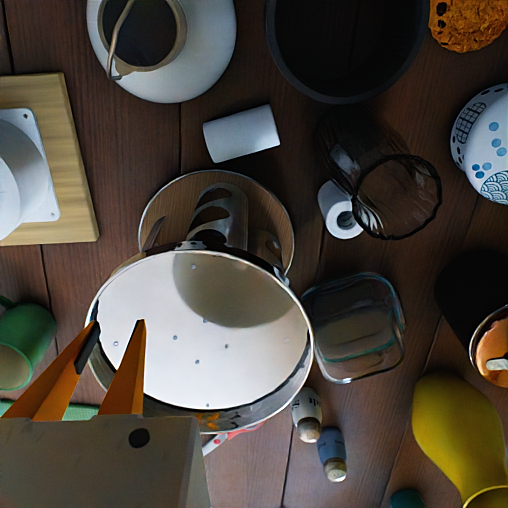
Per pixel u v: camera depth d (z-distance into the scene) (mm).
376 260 590
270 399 419
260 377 406
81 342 213
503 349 475
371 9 458
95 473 122
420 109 503
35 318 595
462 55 477
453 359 665
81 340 214
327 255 587
